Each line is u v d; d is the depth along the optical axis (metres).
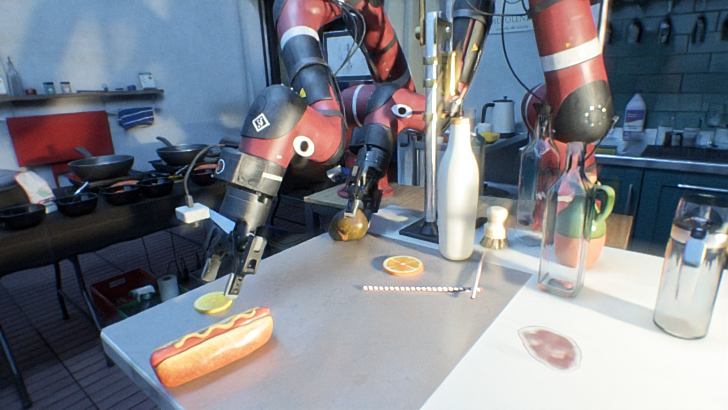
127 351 0.540
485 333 0.554
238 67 4.175
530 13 0.779
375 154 0.880
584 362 0.491
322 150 0.719
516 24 2.460
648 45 2.082
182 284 2.668
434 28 0.754
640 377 0.463
